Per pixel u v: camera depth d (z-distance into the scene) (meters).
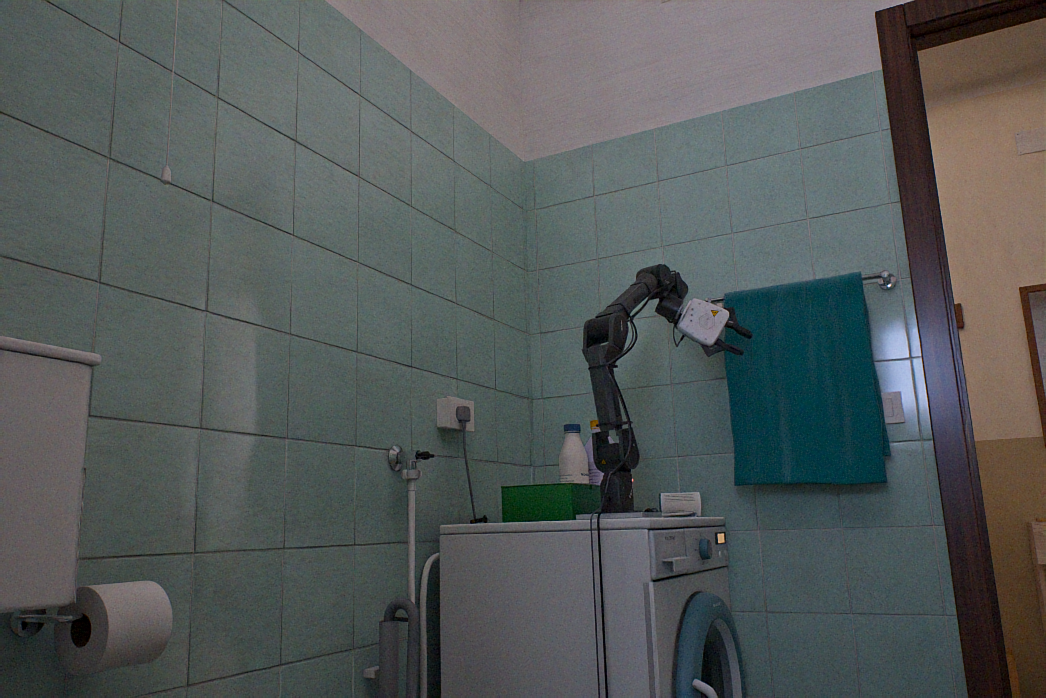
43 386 0.999
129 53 1.337
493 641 1.745
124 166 1.302
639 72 2.517
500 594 1.757
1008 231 3.636
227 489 1.405
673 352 2.307
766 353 2.097
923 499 1.952
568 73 2.638
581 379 2.426
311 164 1.709
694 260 2.325
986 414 3.553
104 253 1.250
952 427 1.940
